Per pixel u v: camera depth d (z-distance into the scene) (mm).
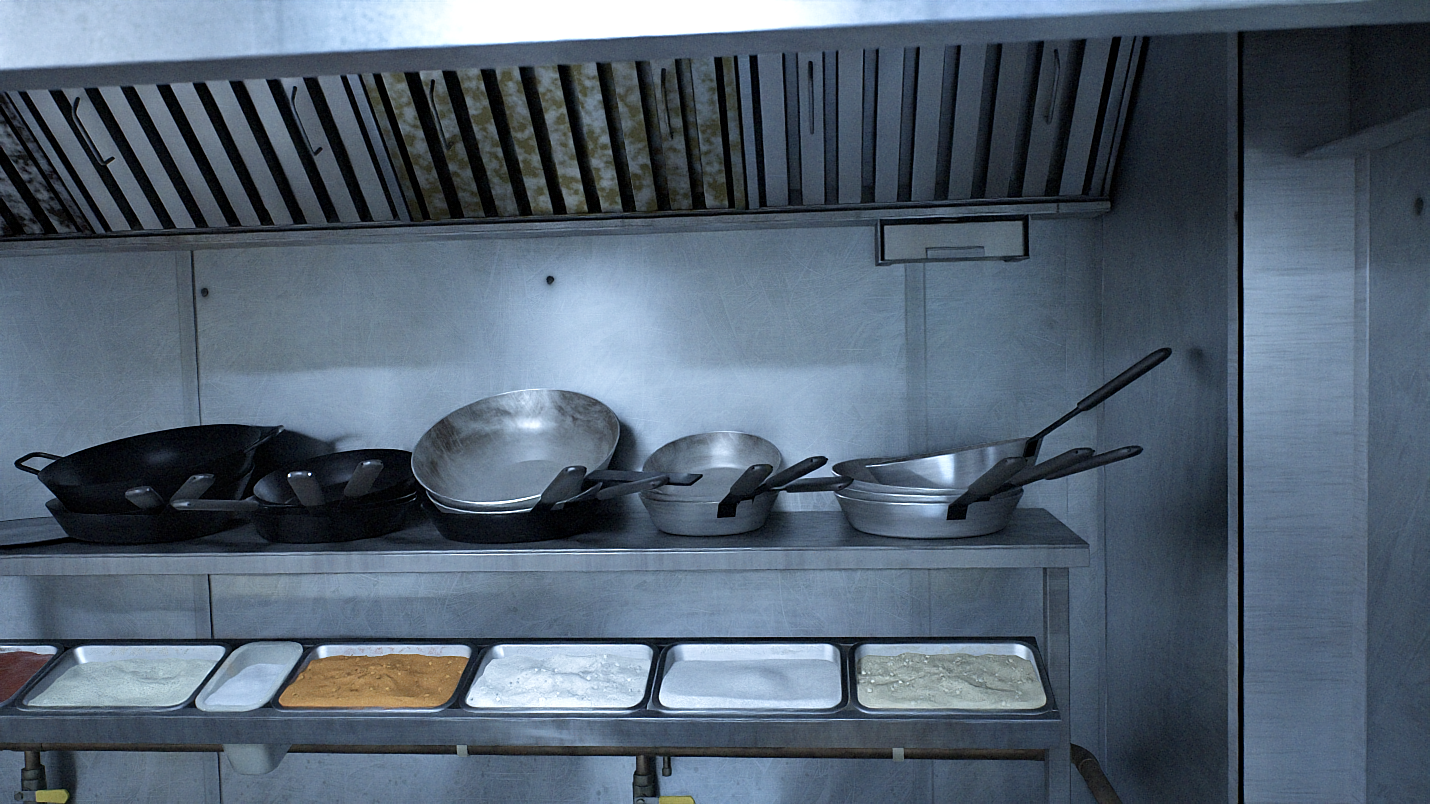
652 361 1771
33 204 1718
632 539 1533
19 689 1639
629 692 1561
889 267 1730
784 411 1758
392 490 1611
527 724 1522
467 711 1539
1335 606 1137
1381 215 1065
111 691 1648
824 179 1608
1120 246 1567
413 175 1651
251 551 1521
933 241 1622
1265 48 1111
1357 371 1115
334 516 1542
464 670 1621
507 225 1675
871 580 1761
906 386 1739
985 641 1616
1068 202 1609
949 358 1730
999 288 1717
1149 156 1423
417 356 1805
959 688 1513
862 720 1478
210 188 1670
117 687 1653
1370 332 1091
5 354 1868
